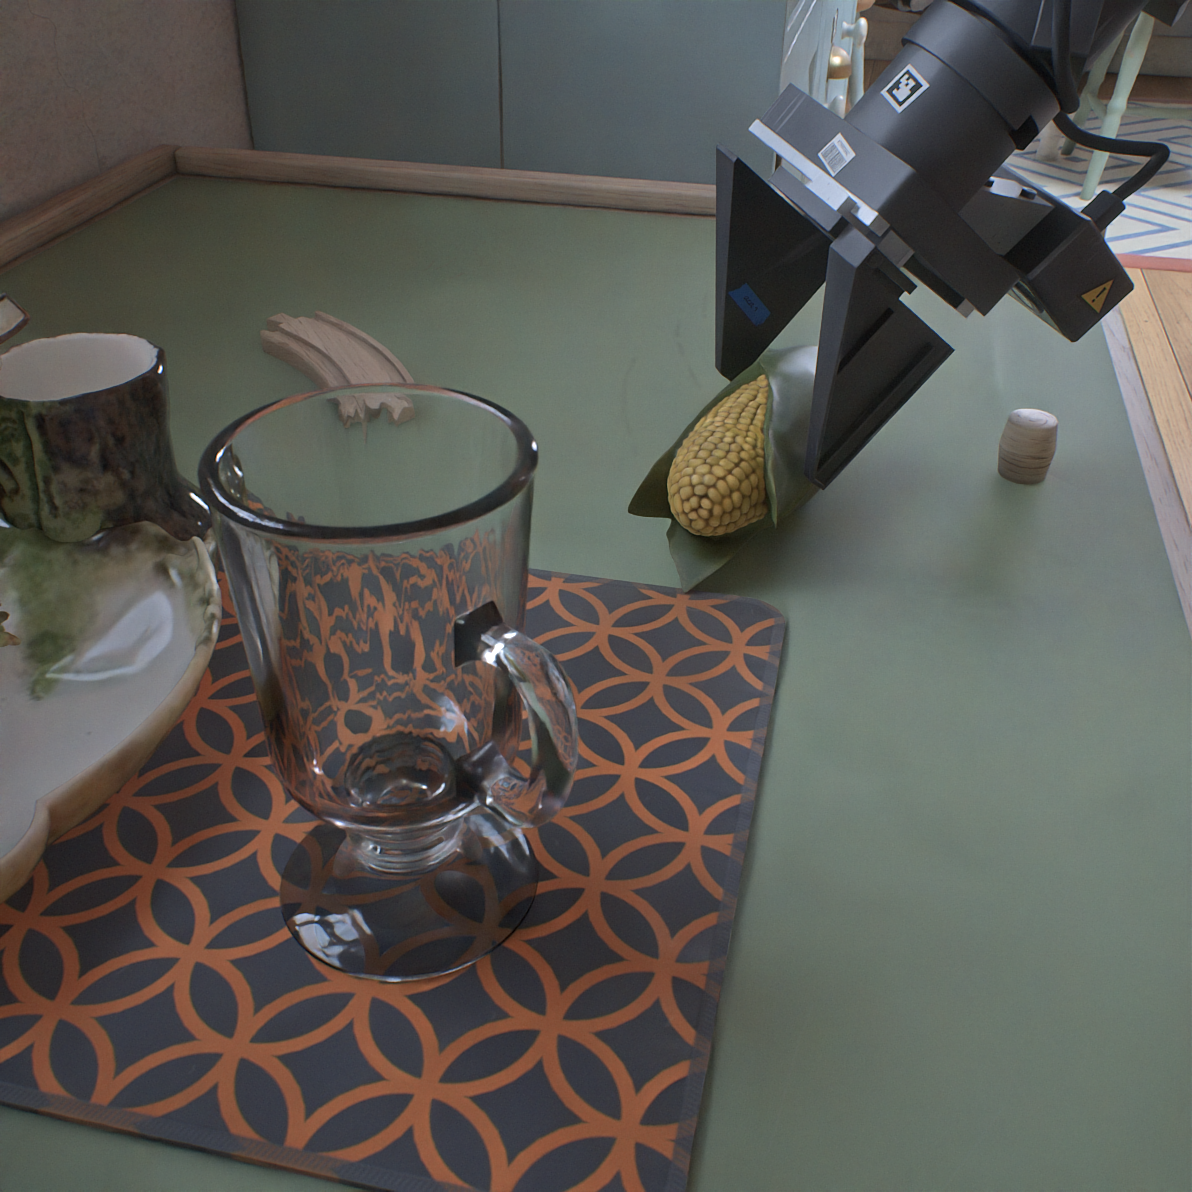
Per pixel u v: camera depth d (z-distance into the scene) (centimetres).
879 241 44.5
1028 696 44.4
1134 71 274.5
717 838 38.0
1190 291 239.6
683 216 90.2
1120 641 47.2
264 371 66.8
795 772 41.0
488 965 34.0
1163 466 59.1
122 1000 32.9
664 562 51.5
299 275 79.0
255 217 88.7
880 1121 30.5
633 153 106.1
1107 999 33.6
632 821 38.6
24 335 70.5
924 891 36.7
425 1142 29.6
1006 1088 31.3
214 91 106.3
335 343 66.9
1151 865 37.7
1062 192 291.2
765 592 49.7
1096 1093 31.2
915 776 40.9
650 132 104.8
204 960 34.0
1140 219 274.9
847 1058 32.0
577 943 34.6
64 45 86.5
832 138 46.5
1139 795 40.2
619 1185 28.8
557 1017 32.6
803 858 37.8
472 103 106.8
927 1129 30.4
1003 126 45.3
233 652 45.6
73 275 78.5
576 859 37.2
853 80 280.7
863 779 40.7
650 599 48.7
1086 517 54.9
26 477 43.0
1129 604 49.3
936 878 37.2
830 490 56.7
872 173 44.2
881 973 34.2
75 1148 29.7
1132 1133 30.3
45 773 38.3
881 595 49.6
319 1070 31.2
